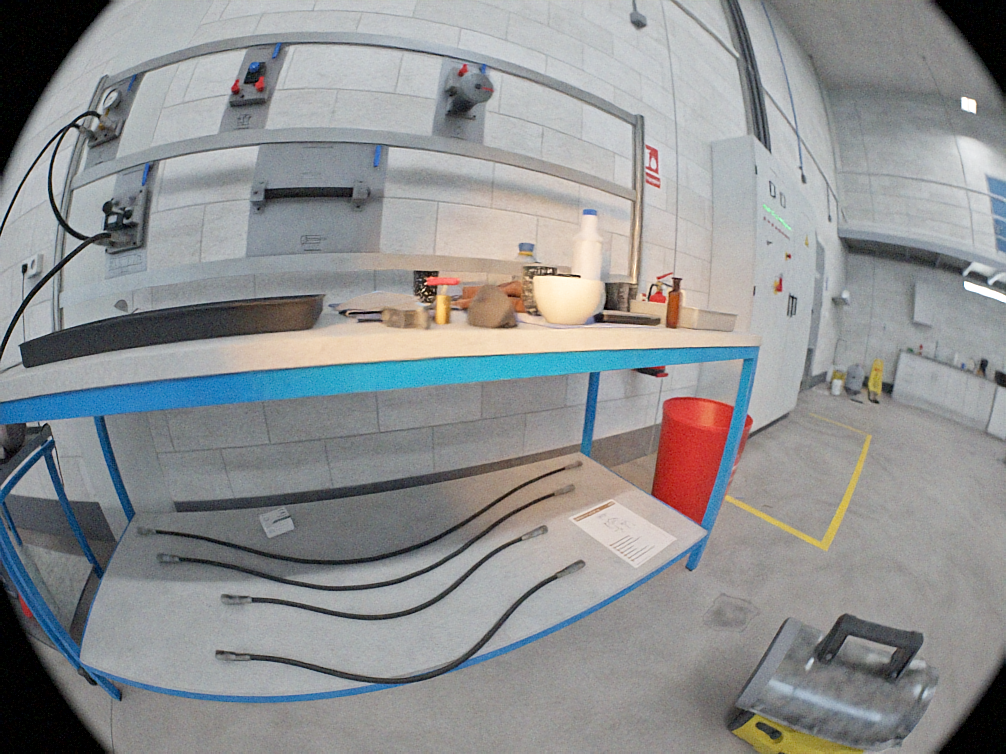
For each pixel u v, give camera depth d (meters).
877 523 1.061
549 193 1.263
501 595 0.749
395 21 0.745
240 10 0.398
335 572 0.736
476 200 1.130
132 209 0.348
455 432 1.318
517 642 0.631
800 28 2.352
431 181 1.033
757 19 1.866
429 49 0.643
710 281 1.935
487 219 1.170
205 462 0.838
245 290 0.821
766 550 1.093
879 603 0.611
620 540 0.970
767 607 0.808
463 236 1.144
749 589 0.909
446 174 1.050
